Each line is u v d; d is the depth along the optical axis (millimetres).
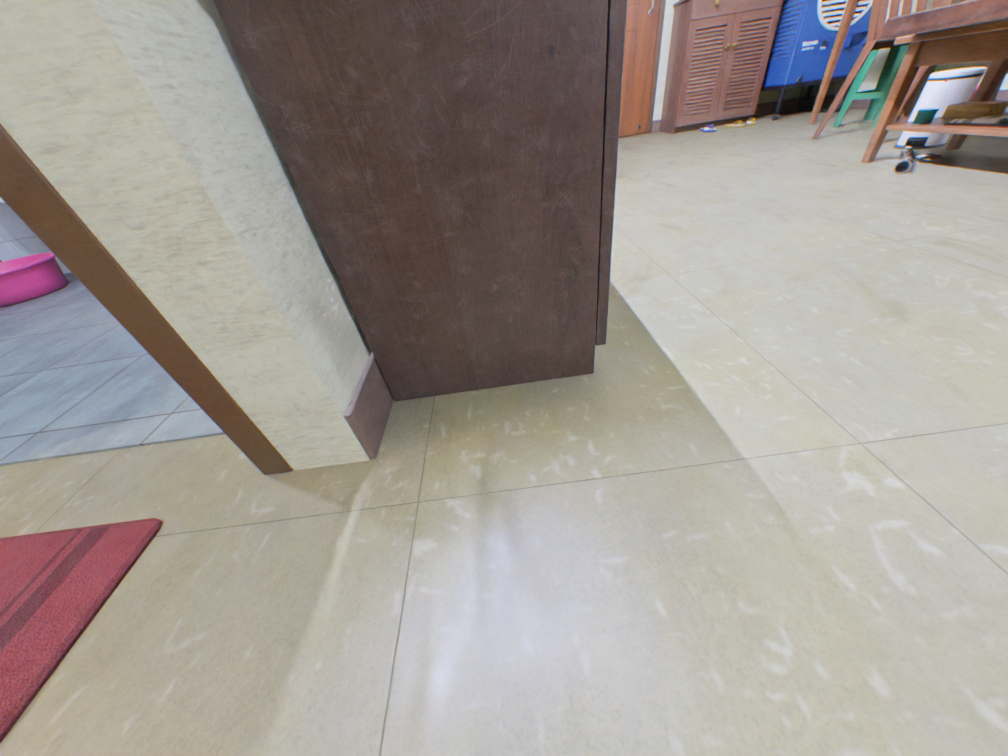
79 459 651
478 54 366
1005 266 753
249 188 366
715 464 468
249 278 361
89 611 414
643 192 1658
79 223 317
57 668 377
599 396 601
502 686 318
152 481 581
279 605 399
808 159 1752
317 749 301
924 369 551
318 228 462
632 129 3436
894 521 383
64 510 556
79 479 608
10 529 539
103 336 1112
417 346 588
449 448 553
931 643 302
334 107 385
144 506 541
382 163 421
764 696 291
